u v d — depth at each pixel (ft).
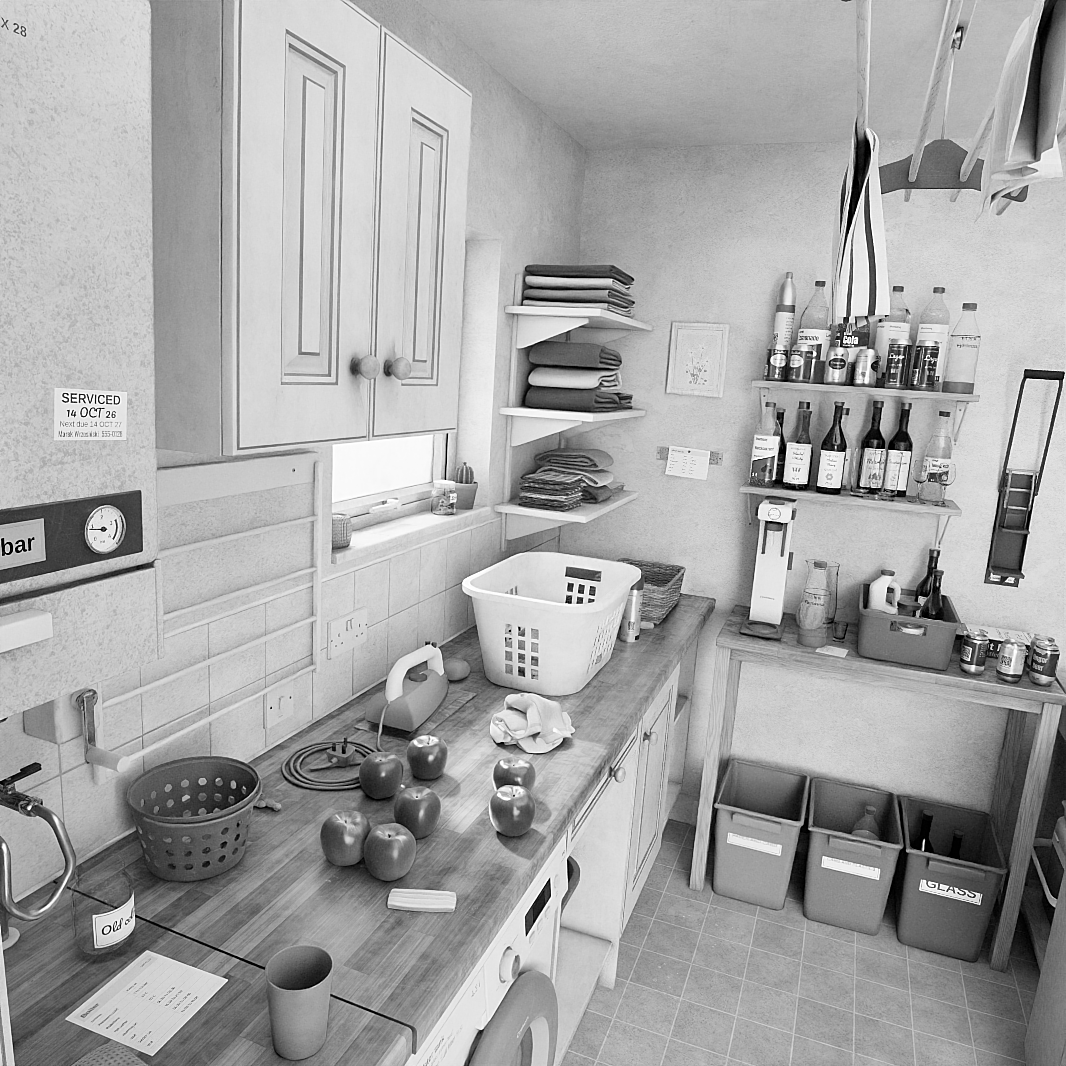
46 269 2.429
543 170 8.392
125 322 2.723
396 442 7.240
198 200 3.076
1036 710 7.435
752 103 7.546
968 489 8.550
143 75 2.653
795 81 6.915
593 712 6.228
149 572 2.959
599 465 8.623
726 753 9.797
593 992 7.344
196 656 4.610
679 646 7.899
